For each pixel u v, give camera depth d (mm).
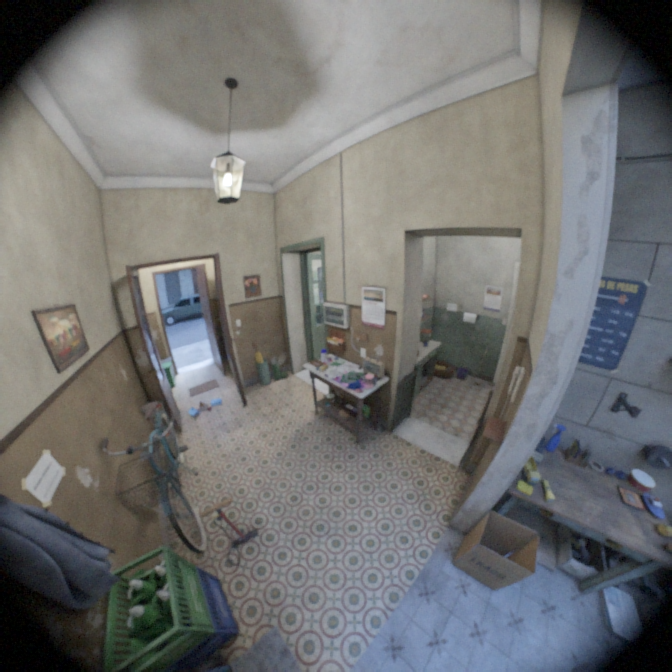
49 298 630
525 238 992
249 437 2383
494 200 1053
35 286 525
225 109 1023
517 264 2502
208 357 4881
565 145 359
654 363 533
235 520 1325
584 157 334
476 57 578
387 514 1435
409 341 2187
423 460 1980
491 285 2944
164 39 398
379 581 905
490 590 699
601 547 579
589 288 461
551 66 312
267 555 1076
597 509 542
